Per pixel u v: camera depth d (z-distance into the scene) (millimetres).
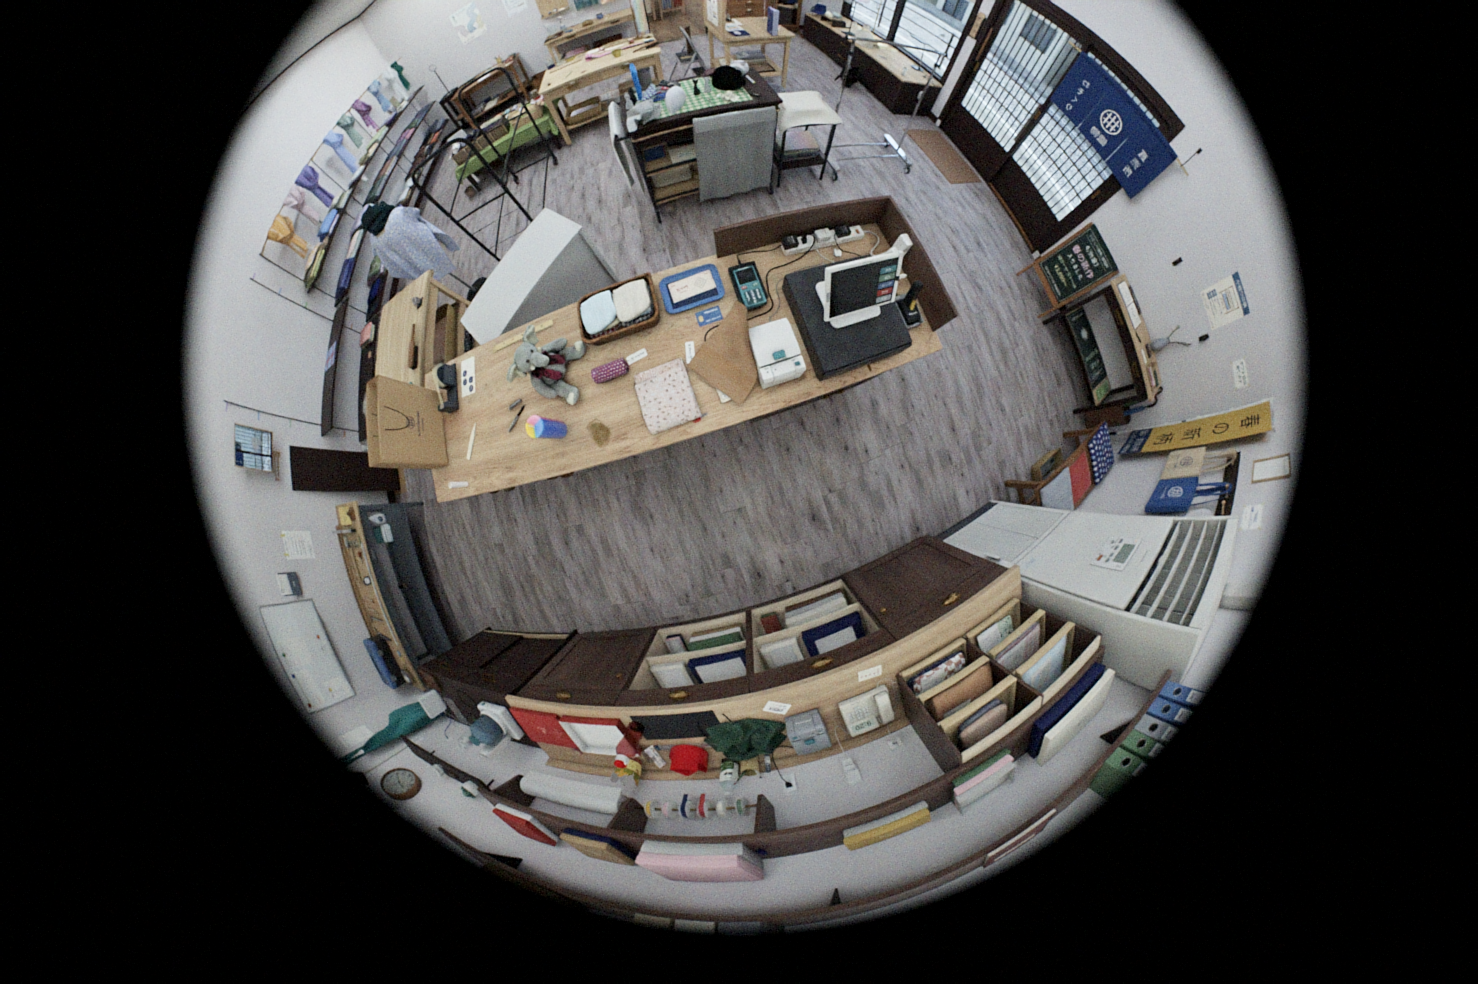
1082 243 1452
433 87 1902
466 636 1360
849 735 655
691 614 1570
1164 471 710
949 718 412
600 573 1620
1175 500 485
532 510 1703
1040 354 1984
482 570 1556
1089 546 673
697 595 1605
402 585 1214
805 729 608
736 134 1590
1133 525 533
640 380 989
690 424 976
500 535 1642
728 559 1667
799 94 1715
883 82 2449
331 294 1177
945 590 992
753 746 650
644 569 1640
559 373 942
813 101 1692
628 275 2104
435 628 1155
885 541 1682
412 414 783
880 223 1140
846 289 822
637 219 2227
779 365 907
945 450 1815
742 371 999
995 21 1115
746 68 1487
